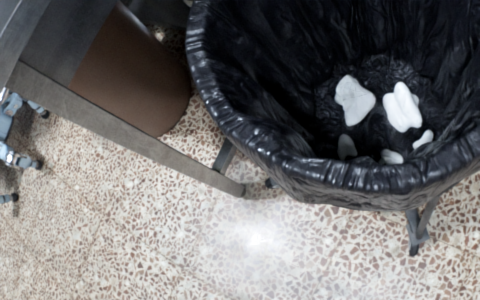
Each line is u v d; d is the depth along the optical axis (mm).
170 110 1191
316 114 937
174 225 1157
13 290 1397
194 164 802
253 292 997
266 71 654
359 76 916
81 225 1314
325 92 944
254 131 411
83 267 1255
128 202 1253
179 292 1082
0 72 344
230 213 1097
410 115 800
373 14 699
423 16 607
